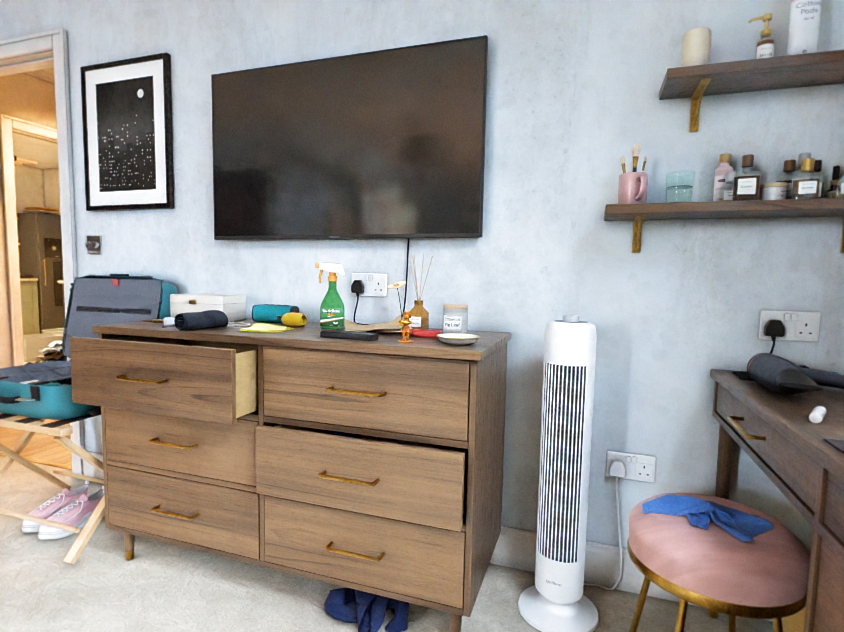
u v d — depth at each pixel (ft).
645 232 5.091
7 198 11.679
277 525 4.876
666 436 5.175
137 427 5.388
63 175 7.632
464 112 5.420
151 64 6.927
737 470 4.984
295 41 6.229
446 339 4.352
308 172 6.105
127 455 5.469
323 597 5.183
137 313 6.880
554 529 4.756
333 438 4.440
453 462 4.083
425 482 4.179
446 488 4.121
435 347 4.232
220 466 5.053
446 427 4.218
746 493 4.973
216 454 5.058
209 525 5.162
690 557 3.518
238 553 5.064
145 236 7.275
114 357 4.928
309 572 4.801
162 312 6.776
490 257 5.634
